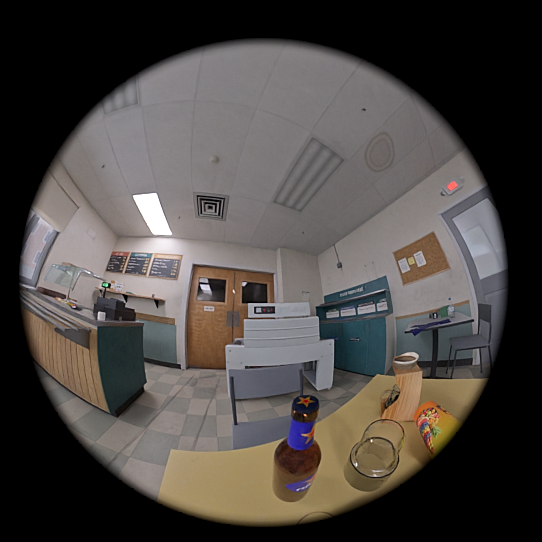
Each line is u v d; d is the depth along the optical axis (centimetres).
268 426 33.3
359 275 195.9
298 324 129.6
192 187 121.1
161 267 194.2
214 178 115.6
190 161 83.3
